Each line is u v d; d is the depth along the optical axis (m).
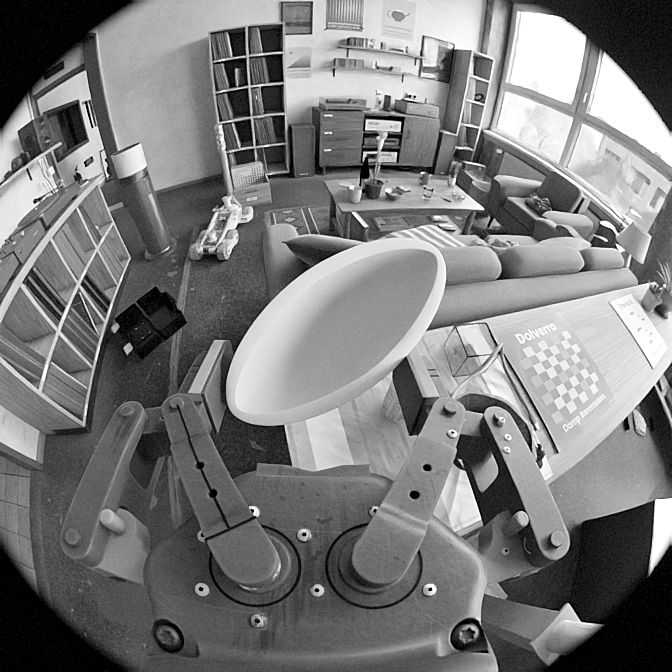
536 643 0.236
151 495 0.074
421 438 0.073
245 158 2.878
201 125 2.368
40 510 0.768
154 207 1.717
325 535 0.055
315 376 0.134
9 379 0.617
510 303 0.714
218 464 0.062
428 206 1.716
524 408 0.496
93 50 0.957
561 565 0.764
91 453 1.060
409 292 0.135
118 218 2.550
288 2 1.372
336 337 0.144
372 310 0.144
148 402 1.280
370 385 0.114
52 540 0.690
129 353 1.454
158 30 1.202
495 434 0.080
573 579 0.691
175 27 1.259
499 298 0.716
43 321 0.870
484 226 2.448
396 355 0.116
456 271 0.717
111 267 1.568
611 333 0.635
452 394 0.414
